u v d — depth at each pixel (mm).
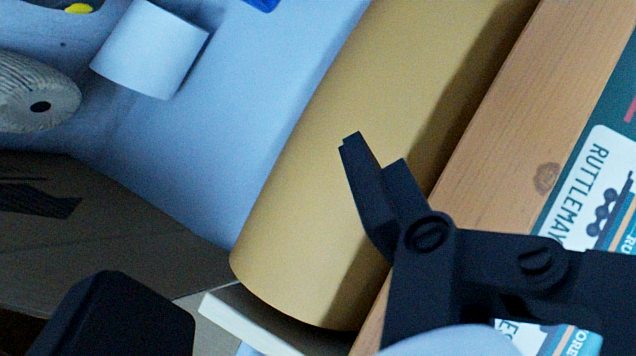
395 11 343
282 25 560
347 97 326
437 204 258
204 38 491
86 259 301
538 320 84
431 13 343
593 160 360
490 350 57
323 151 317
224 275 390
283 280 297
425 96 341
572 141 273
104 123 484
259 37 553
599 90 281
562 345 336
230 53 544
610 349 66
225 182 517
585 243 350
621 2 292
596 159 360
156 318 94
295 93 549
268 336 287
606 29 288
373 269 336
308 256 303
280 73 550
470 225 258
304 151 320
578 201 354
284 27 560
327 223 310
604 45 286
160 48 437
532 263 77
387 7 347
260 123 536
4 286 245
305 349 297
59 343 73
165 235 411
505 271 79
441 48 344
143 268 324
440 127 354
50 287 256
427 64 340
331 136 319
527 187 266
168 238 407
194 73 533
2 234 292
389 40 336
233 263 307
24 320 423
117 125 502
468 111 375
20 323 422
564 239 349
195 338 446
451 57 349
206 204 509
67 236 321
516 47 279
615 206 357
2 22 357
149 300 95
